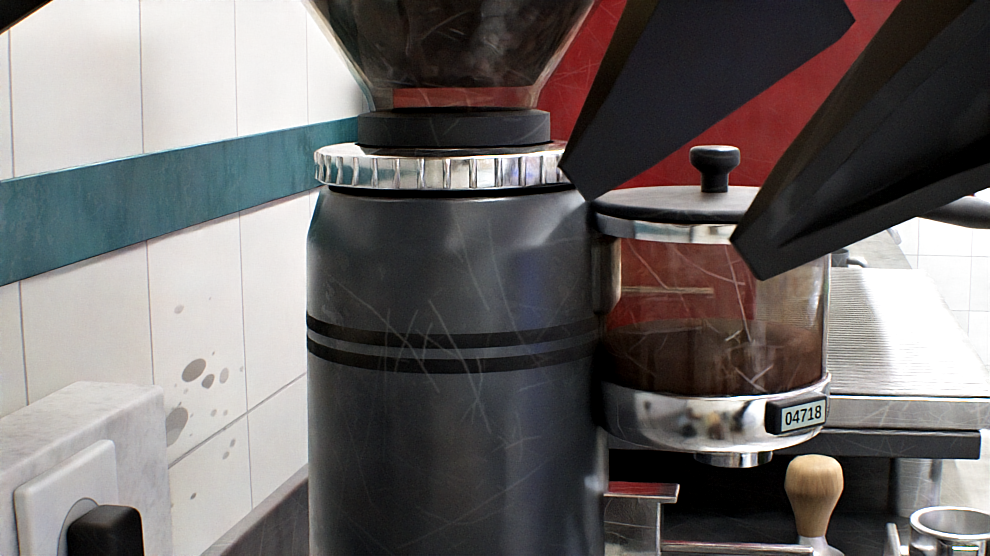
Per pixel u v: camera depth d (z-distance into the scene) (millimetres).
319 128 1127
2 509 567
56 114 714
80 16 734
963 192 236
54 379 719
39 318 703
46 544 587
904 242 3844
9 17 561
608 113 275
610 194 738
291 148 1064
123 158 787
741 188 759
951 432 1170
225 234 948
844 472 1351
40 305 704
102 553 597
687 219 671
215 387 937
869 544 1148
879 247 2893
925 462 1201
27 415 663
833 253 2064
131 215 799
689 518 1229
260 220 1013
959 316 3844
